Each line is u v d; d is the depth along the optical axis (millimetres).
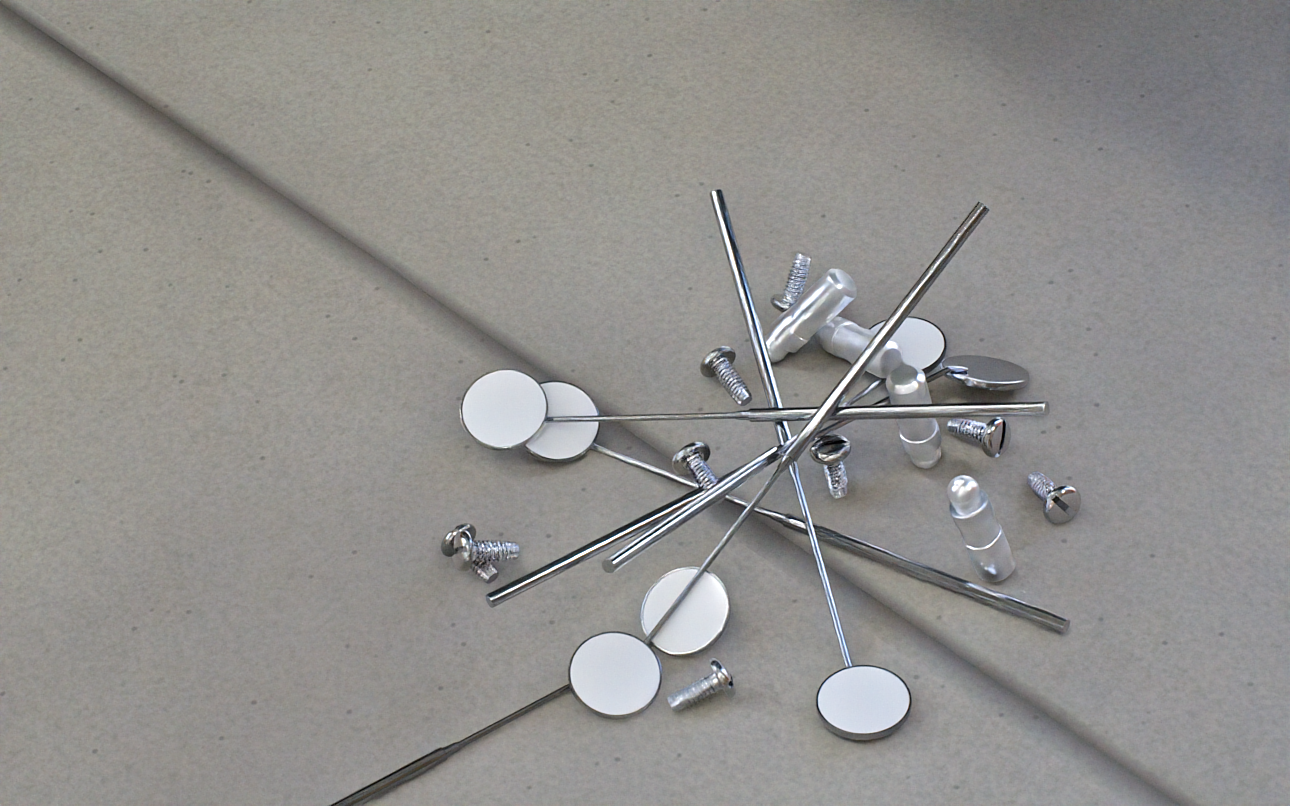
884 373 1056
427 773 989
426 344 1107
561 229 1135
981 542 997
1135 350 1067
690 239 1124
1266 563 1003
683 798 972
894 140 1144
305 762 997
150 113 1200
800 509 1039
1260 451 1032
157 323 1128
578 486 1057
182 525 1066
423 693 1009
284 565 1050
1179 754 961
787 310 1075
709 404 1073
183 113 1198
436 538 1050
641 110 1169
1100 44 1163
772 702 991
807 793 968
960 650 996
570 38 1199
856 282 1101
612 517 1047
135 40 1228
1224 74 1146
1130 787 956
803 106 1161
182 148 1185
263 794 991
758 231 1123
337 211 1154
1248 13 1165
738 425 1066
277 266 1140
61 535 1070
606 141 1161
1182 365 1060
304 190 1163
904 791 964
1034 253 1100
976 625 1001
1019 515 1027
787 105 1162
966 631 1000
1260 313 1071
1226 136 1126
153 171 1179
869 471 1046
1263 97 1136
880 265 1105
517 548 1033
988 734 974
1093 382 1060
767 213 1128
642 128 1163
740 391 1068
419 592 1036
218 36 1223
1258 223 1097
